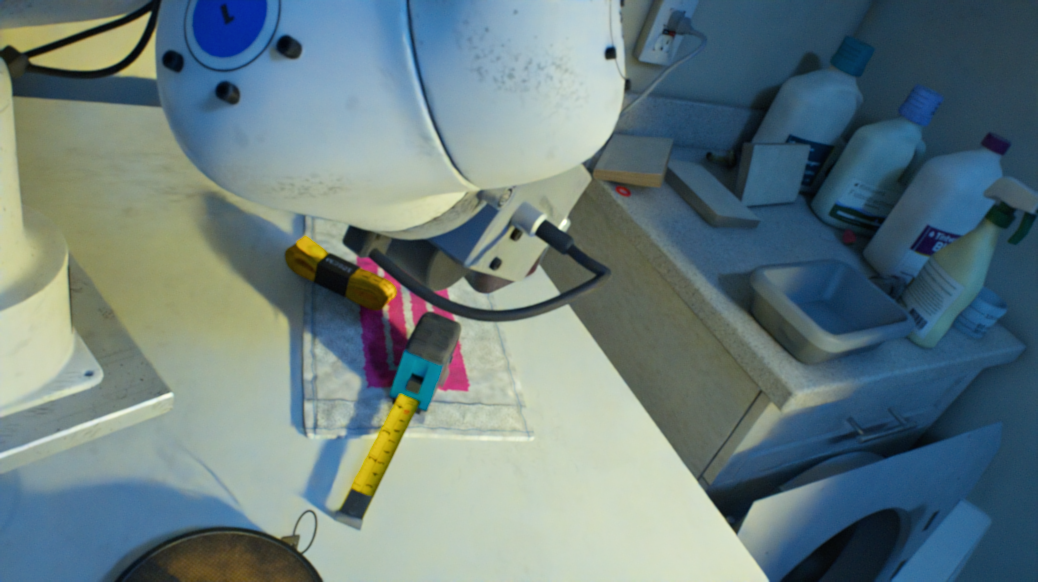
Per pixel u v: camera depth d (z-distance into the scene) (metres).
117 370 0.457
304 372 0.526
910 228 1.140
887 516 1.182
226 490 0.435
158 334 0.514
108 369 0.455
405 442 0.511
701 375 0.973
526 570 0.459
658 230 1.051
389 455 0.484
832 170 1.291
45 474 0.404
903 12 1.325
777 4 1.269
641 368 1.076
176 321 0.530
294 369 0.531
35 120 0.670
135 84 0.876
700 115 1.339
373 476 0.468
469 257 0.276
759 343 0.892
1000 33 1.184
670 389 1.025
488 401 0.564
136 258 0.568
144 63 0.865
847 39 1.250
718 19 1.231
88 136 0.677
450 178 0.186
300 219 0.683
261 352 0.533
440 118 0.168
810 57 1.398
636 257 1.076
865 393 0.940
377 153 0.175
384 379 0.546
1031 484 1.171
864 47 1.236
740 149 1.456
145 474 0.425
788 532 0.893
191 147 0.178
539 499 0.509
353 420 0.506
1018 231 0.912
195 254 0.595
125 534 0.393
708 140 1.394
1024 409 1.177
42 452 0.407
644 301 1.064
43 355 0.415
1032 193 0.898
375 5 0.162
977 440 1.105
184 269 0.576
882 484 0.981
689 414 0.994
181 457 0.442
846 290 1.021
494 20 0.156
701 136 1.378
